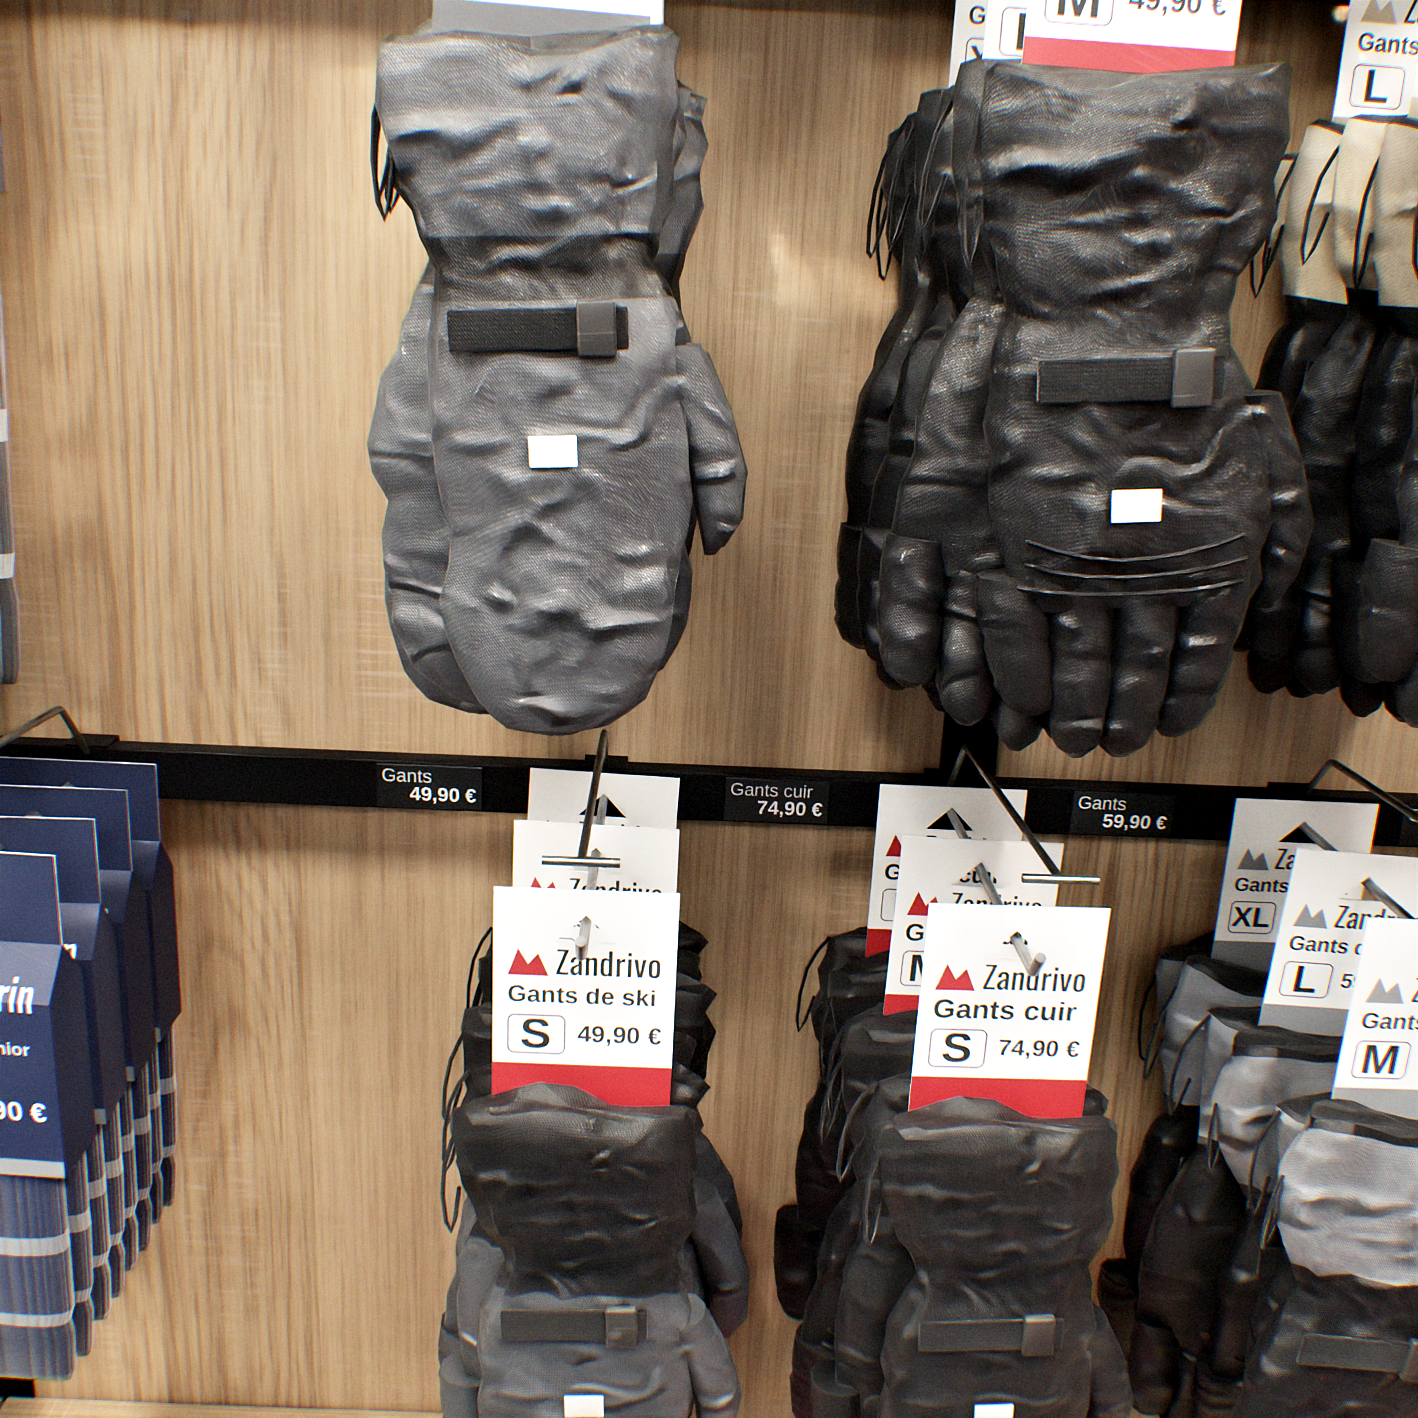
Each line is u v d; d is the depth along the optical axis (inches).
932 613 26.16
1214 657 25.14
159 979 33.59
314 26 31.50
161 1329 40.64
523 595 24.42
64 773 32.78
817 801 34.63
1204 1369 33.67
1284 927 31.51
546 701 25.12
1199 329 23.64
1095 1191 28.13
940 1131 27.47
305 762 34.14
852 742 36.30
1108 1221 28.44
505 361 23.21
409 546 25.56
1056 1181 27.81
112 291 32.93
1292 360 30.33
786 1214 38.10
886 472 29.09
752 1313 40.90
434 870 36.99
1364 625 25.57
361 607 35.08
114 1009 30.80
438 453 23.92
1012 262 23.27
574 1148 27.25
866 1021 31.20
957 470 25.38
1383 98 30.07
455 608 24.62
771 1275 40.57
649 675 25.21
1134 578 24.38
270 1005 37.93
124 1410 40.64
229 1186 39.40
